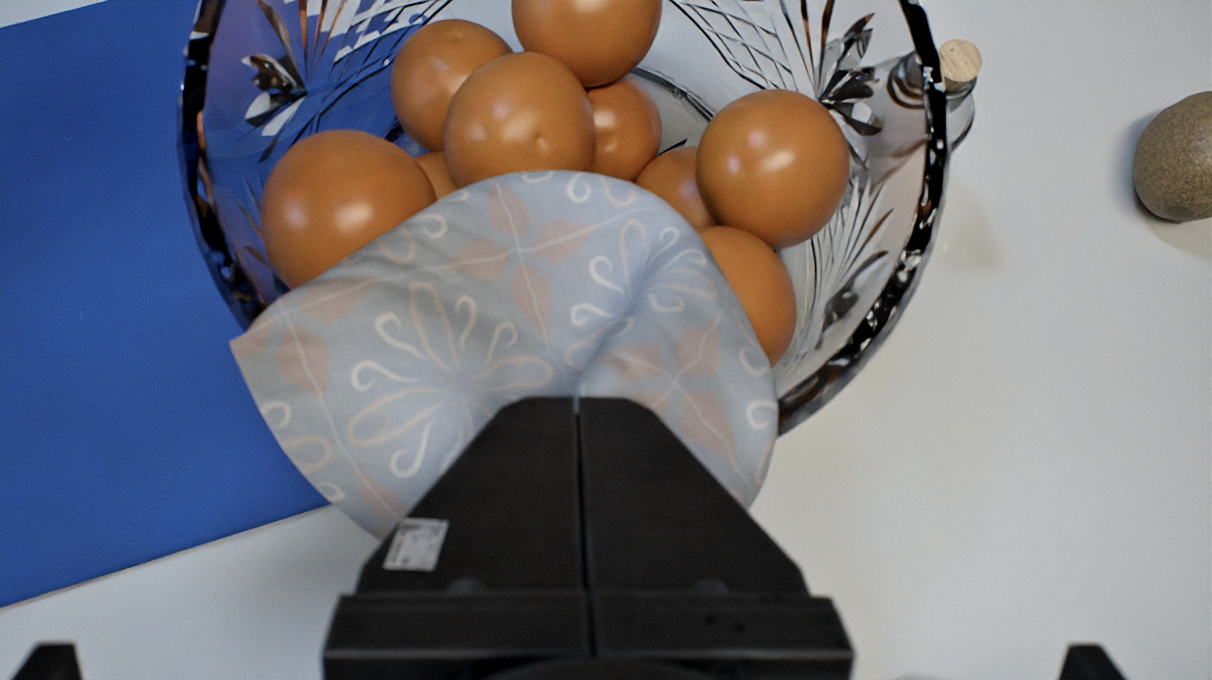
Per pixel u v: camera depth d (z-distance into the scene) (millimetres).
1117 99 426
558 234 264
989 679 375
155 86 406
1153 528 389
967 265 408
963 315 403
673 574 151
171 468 375
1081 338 403
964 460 391
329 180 255
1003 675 375
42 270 389
